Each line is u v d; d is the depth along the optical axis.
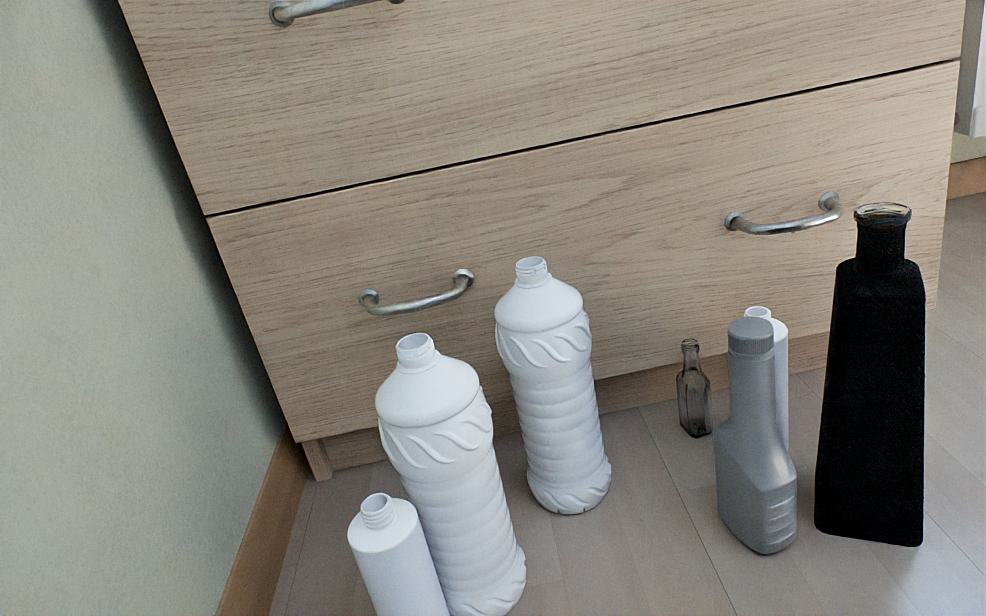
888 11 0.587
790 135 0.625
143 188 0.572
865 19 0.588
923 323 0.471
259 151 0.588
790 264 0.681
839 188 0.652
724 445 0.550
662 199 0.640
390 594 0.477
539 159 0.613
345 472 0.771
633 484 0.666
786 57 0.595
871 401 0.506
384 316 0.664
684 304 0.689
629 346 0.704
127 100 0.576
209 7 0.538
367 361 0.683
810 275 0.689
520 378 0.585
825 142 0.631
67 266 0.449
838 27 0.589
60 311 0.432
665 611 0.532
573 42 0.574
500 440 0.770
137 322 0.519
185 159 0.585
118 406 0.472
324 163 0.597
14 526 0.359
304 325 0.660
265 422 0.729
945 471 0.606
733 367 0.509
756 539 0.554
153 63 0.551
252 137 0.582
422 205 0.621
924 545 0.542
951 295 0.865
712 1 0.570
